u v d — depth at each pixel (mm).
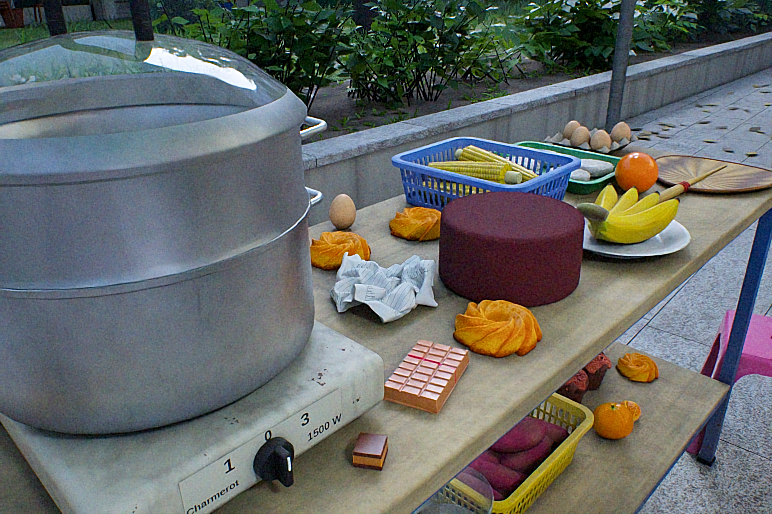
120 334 415
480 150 1130
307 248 540
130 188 380
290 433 496
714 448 1531
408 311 761
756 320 1617
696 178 1183
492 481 1109
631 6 1639
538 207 833
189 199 401
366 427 571
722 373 1453
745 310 1370
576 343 694
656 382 1460
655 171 1113
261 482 512
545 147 1382
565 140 1395
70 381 426
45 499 499
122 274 398
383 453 523
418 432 564
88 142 366
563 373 660
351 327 735
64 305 400
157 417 448
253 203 440
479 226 773
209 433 467
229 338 456
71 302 400
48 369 423
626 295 794
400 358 673
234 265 438
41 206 372
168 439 462
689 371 1498
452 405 598
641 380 1459
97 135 369
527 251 737
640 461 1226
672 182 1179
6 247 385
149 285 404
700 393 1419
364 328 732
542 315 752
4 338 419
